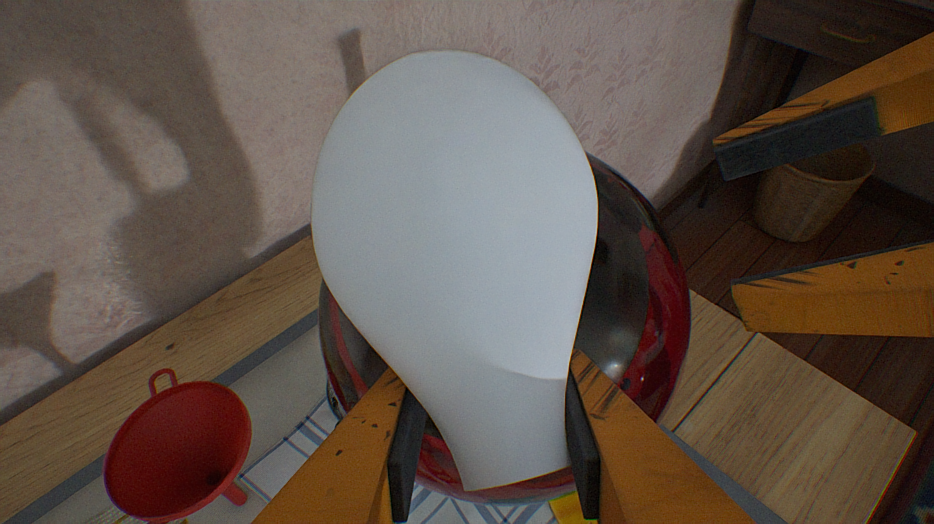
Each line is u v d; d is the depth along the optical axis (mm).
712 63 1340
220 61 514
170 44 476
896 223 1651
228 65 521
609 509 65
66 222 495
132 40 453
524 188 80
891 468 457
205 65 506
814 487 451
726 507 57
